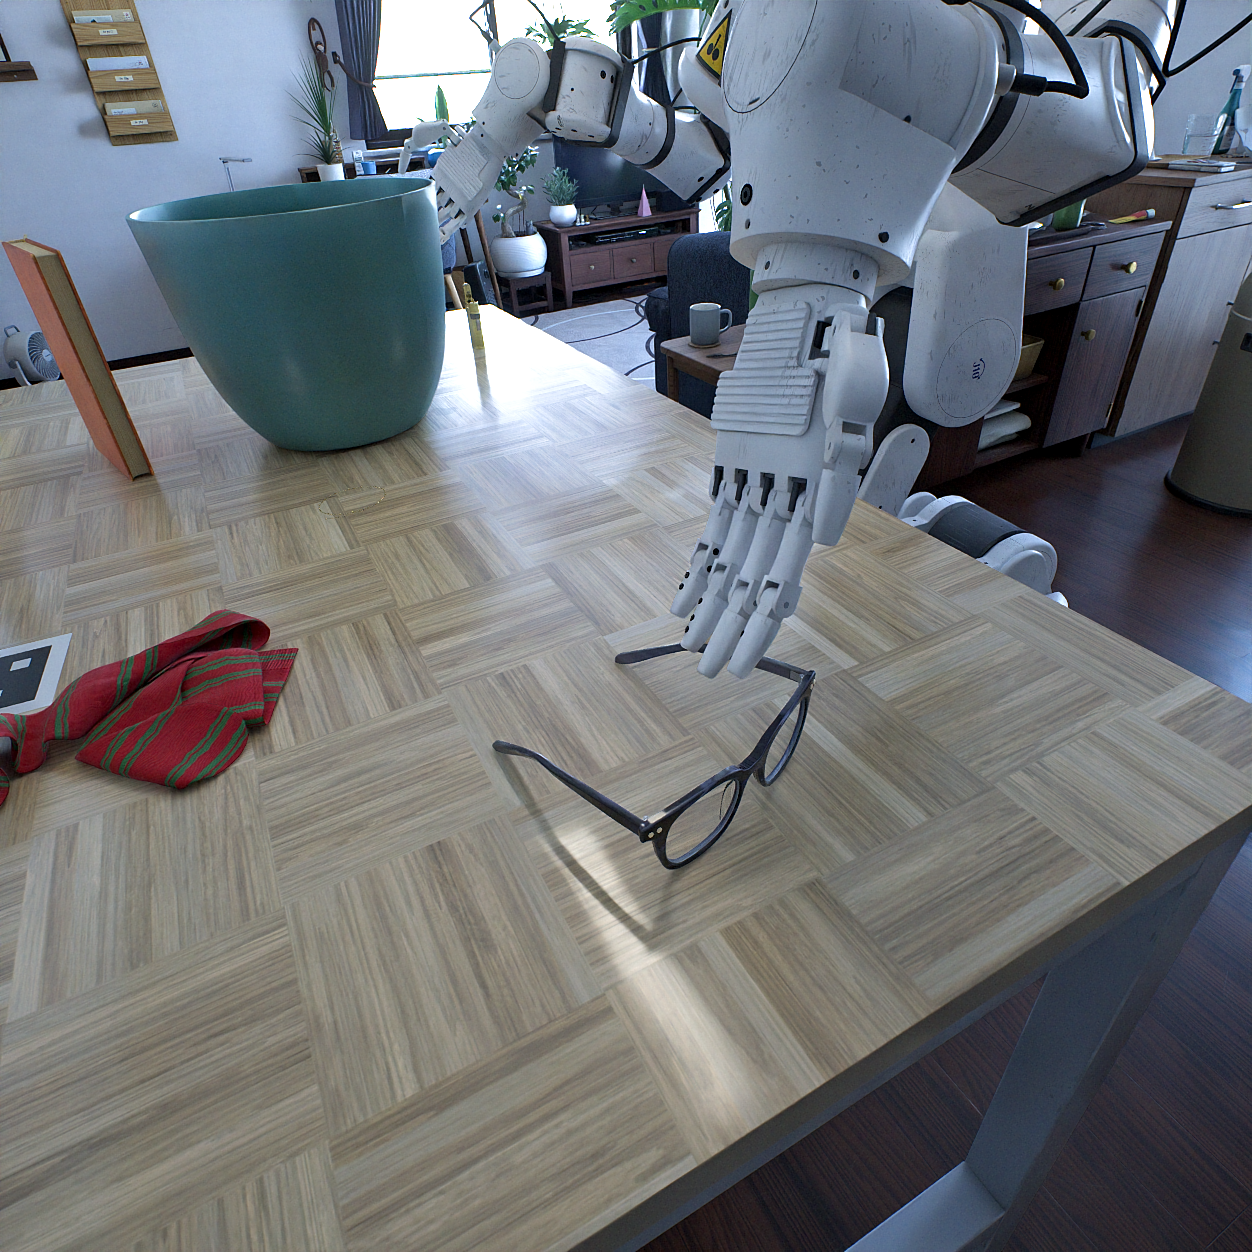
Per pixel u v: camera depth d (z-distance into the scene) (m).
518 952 0.347
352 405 0.801
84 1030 0.329
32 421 1.006
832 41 0.290
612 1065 0.304
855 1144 0.974
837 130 0.304
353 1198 0.273
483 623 0.563
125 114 3.627
